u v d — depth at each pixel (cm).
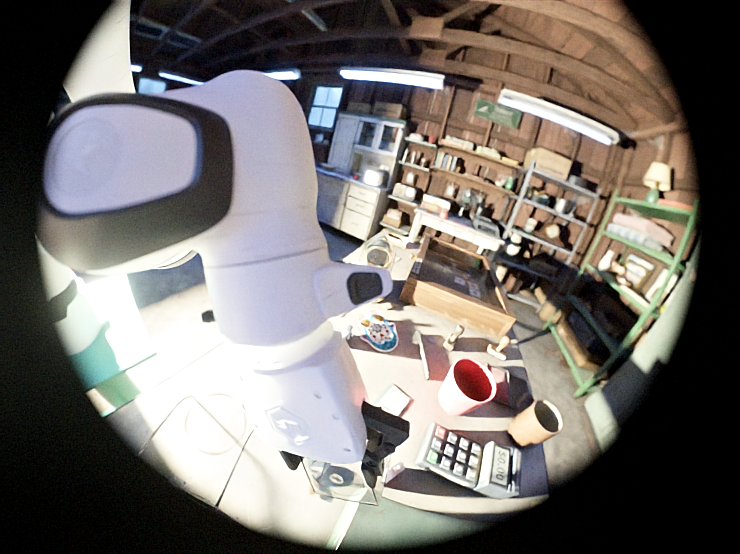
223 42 294.1
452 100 240.3
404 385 35.9
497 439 24.0
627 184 134.1
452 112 243.9
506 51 134.2
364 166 300.8
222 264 8.7
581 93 164.2
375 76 193.3
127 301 30.2
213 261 8.8
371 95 277.0
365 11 256.0
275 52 347.8
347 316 52.8
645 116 101.7
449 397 29.7
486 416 29.3
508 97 140.4
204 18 223.8
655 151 94.8
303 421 9.3
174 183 6.0
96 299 24.3
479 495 14.2
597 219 174.6
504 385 36.0
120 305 28.2
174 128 6.0
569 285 167.6
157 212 5.4
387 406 30.5
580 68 106.8
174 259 11.1
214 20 237.9
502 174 232.3
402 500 14.6
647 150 106.1
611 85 95.9
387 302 63.0
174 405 17.9
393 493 15.6
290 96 12.2
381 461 10.9
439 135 249.2
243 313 8.5
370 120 252.1
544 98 183.0
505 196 226.4
